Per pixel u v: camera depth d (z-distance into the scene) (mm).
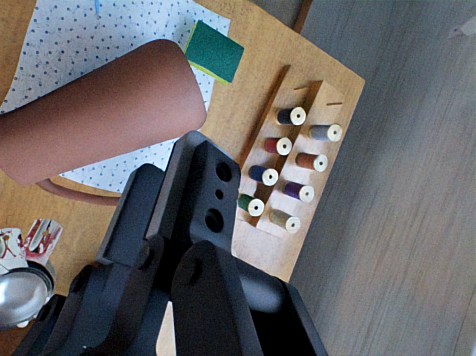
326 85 527
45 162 345
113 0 420
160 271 64
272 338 60
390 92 767
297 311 59
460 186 553
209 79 487
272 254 581
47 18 395
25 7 386
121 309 66
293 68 527
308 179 590
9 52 385
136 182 108
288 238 591
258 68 518
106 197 408
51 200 424
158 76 345
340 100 543
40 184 375
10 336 429
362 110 829
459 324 489
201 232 76
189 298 52
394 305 580
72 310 84
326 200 827
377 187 703
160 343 516
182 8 457
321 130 496
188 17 462
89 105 337
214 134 503
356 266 679
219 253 53
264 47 518
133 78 343
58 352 76
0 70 384
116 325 64
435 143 620
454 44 663
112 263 95
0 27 380
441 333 504
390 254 621
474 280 491
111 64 356
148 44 364
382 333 582
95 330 97
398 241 616
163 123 365
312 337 56
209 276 51
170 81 347
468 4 675
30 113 336
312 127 522
